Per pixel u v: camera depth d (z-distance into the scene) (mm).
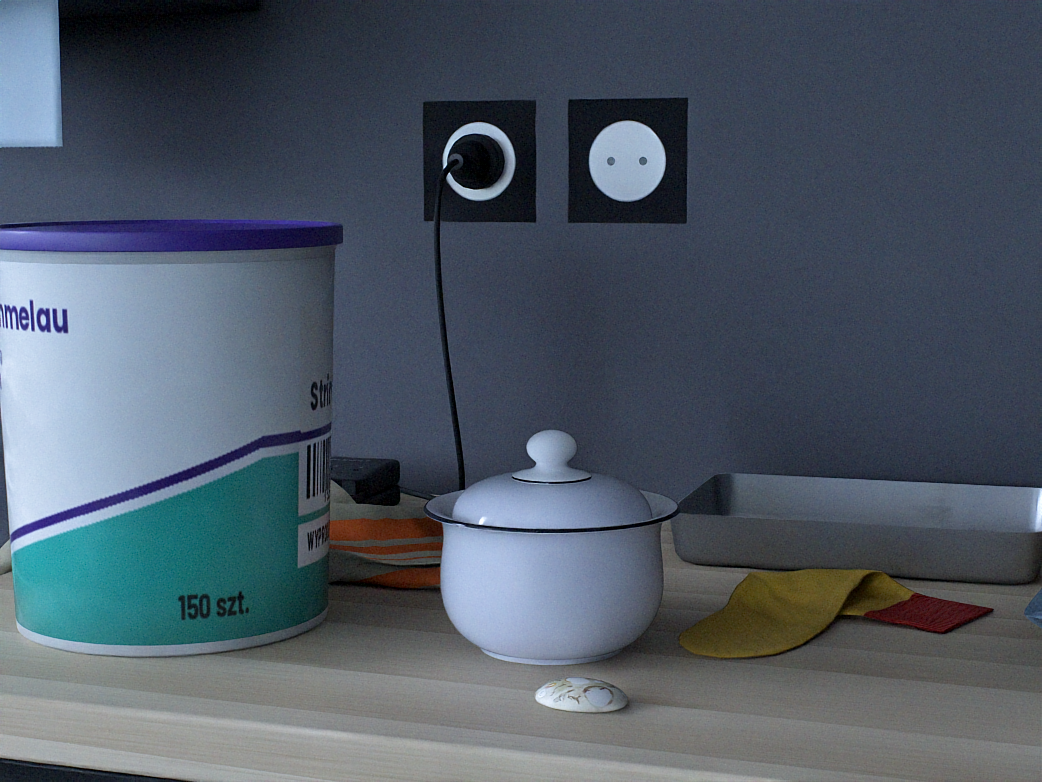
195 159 1283
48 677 805
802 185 1144
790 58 1138
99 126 1306
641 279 1185
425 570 961
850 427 1151
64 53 1309
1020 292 1107
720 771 678
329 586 976
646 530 818
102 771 790
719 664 823
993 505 1100
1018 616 908
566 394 1211
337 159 1247
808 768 681
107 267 809
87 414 821
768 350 1163
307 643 861
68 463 828
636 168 1178
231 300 822
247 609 847
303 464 863
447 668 817
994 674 806
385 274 1245
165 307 812
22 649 851
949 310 1122
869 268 1136
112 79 1298
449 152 1190
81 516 830
